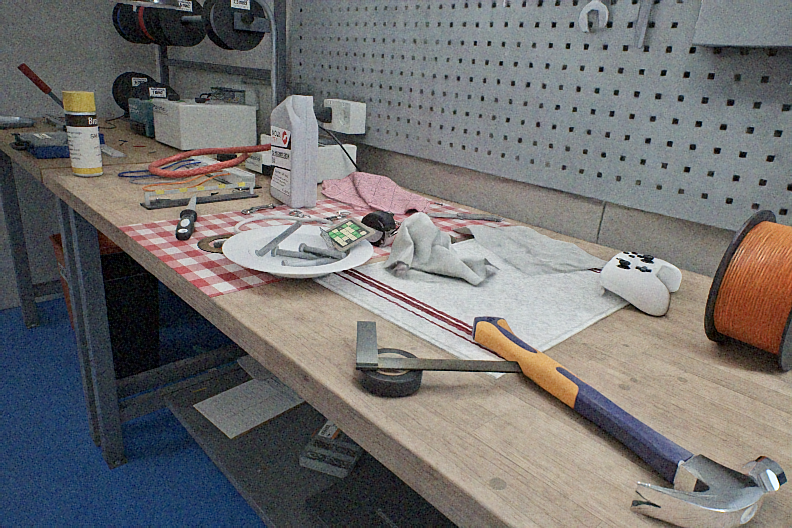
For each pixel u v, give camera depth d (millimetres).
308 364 575
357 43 1445
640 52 928
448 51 1228
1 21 2184
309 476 1399
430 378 567
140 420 1829
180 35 1958
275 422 1596
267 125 1990
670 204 938
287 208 1166
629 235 1076
